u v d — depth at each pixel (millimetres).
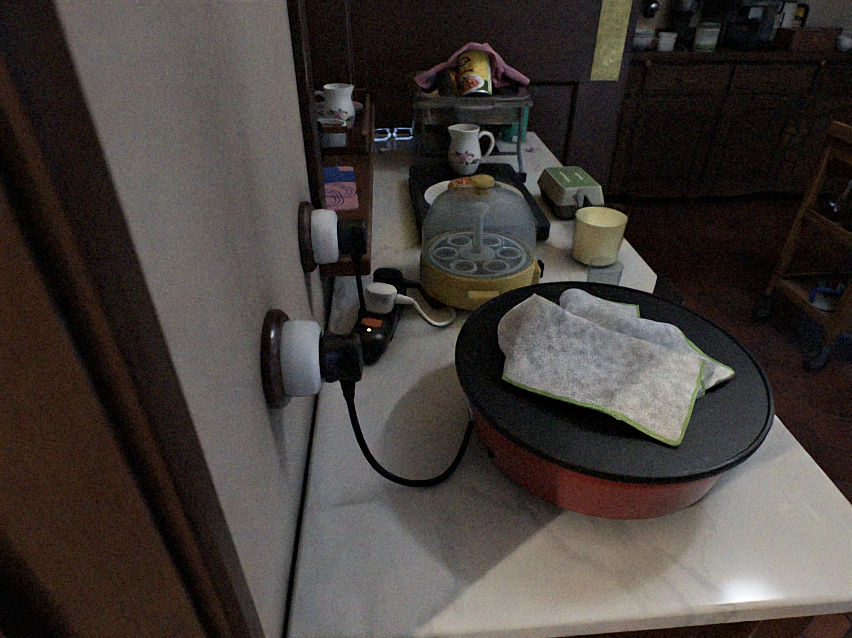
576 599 476
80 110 159
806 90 3028
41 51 141
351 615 464
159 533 236
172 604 266
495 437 544
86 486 215
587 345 556
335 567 500
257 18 457
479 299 798
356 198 966
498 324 646
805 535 530
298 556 510
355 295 894
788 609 479
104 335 182
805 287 2212
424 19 1654
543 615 465
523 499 563
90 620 269
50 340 175
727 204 3474
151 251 237
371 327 741
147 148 237
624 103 2991
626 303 687
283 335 441
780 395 1973
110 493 218
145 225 232
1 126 143
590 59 1755
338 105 1257
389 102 1789
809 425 1848
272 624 427
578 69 1769
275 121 516
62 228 160
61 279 169
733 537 528
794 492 572
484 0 1637
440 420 658
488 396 542
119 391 195
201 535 249
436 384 712
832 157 1931
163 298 248
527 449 490
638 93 2988
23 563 239
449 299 836
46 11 144
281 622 459
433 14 1648
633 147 3136
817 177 2001
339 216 908
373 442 627
